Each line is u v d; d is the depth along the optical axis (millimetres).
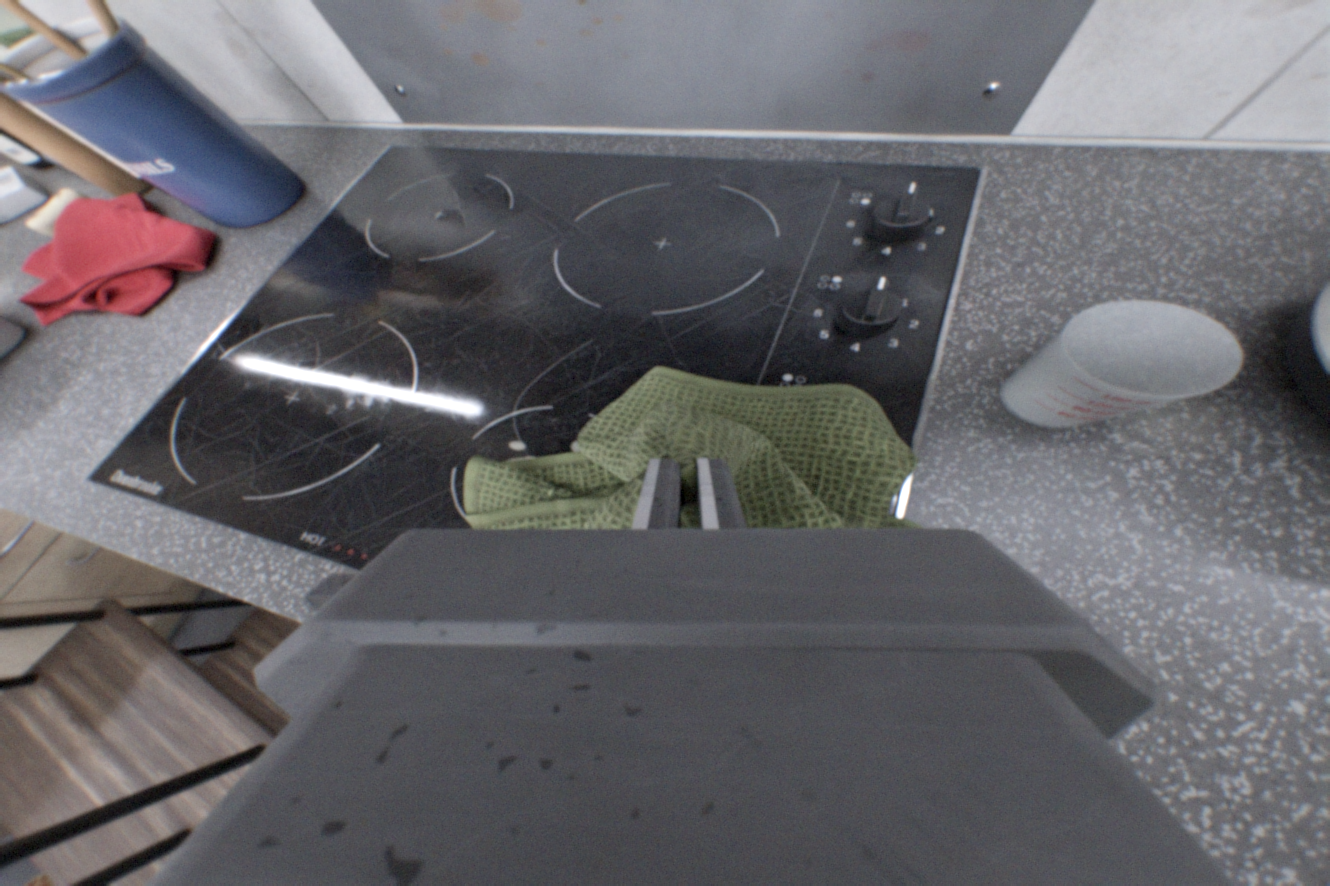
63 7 451
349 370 349
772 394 276
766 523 214
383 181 445
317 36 412
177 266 440
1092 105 314
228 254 444
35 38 351
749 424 272
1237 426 242
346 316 374
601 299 339
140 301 424
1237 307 269
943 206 326
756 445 218
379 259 397
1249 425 241
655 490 107
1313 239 279
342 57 427
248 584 293
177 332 408
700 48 341
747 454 216
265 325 385
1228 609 210
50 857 719
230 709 772
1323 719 190
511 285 360
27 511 347
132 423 359
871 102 348
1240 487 230
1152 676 205
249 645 1180
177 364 390
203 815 711
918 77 323
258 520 305
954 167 340
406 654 51
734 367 297
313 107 499
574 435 295
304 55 436
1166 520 229
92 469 345
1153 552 224
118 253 452
